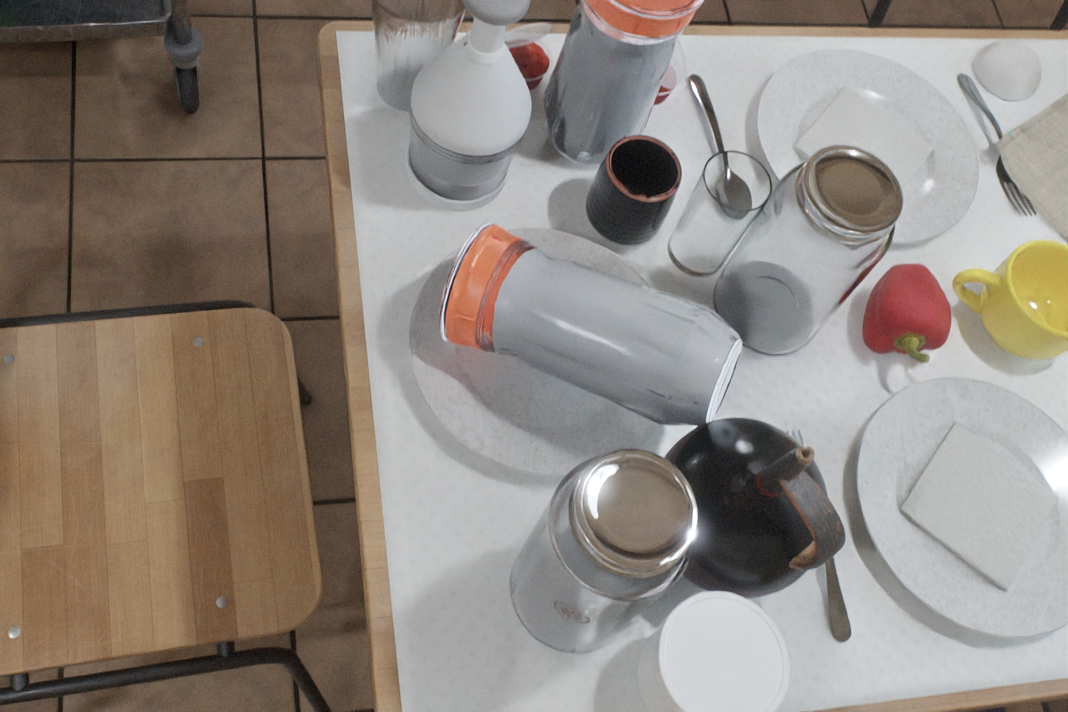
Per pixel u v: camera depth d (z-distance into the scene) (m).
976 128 1.348
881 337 1.151
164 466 1.293
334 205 1.147
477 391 1.079
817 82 1.318
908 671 1.042
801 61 1.316
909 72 1.339
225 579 1.251
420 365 1.065
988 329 1.196
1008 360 1.212
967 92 1.362
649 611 1.023
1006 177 1.321
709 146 1.264
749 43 1.342
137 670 1.211
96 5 1.836
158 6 1.857
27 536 1.234
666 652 0.926
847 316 1.199
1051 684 1.062
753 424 0.999
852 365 1.174
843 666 1.033
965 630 1.070
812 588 1.060
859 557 1.082
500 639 0.988
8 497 1.248
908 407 1.144
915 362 1.190
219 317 1.384
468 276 1.011
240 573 1.257
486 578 1.009
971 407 1.161
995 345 1.217
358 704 1.659
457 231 1.159
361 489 1.024
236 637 1.228
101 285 1.870
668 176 1.160
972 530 1.101
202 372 1.350
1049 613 1.073
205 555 1.259
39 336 1.333
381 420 1.056
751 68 1.325
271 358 1.373
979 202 1.299
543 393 1.091
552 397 1.090
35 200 1.914
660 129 1.262
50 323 1.362
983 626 1.053
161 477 1.287
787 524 0.951
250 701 1.635
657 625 1.019
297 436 1.337
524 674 0.979
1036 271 1.227
